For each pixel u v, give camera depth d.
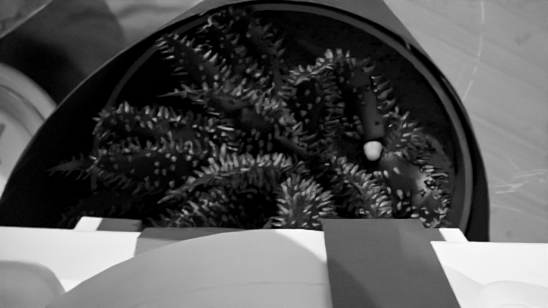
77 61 0.453
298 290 0.109
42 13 0.446
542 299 0.125
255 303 0.105
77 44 0.451
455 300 0.103
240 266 0.117
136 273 0.123
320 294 0.108
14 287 0.161
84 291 0.125
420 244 0.121
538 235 0.479
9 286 0.161
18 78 0.431
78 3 0.444
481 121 0.460
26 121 0.453
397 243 0.122
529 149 0.465
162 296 0.111
